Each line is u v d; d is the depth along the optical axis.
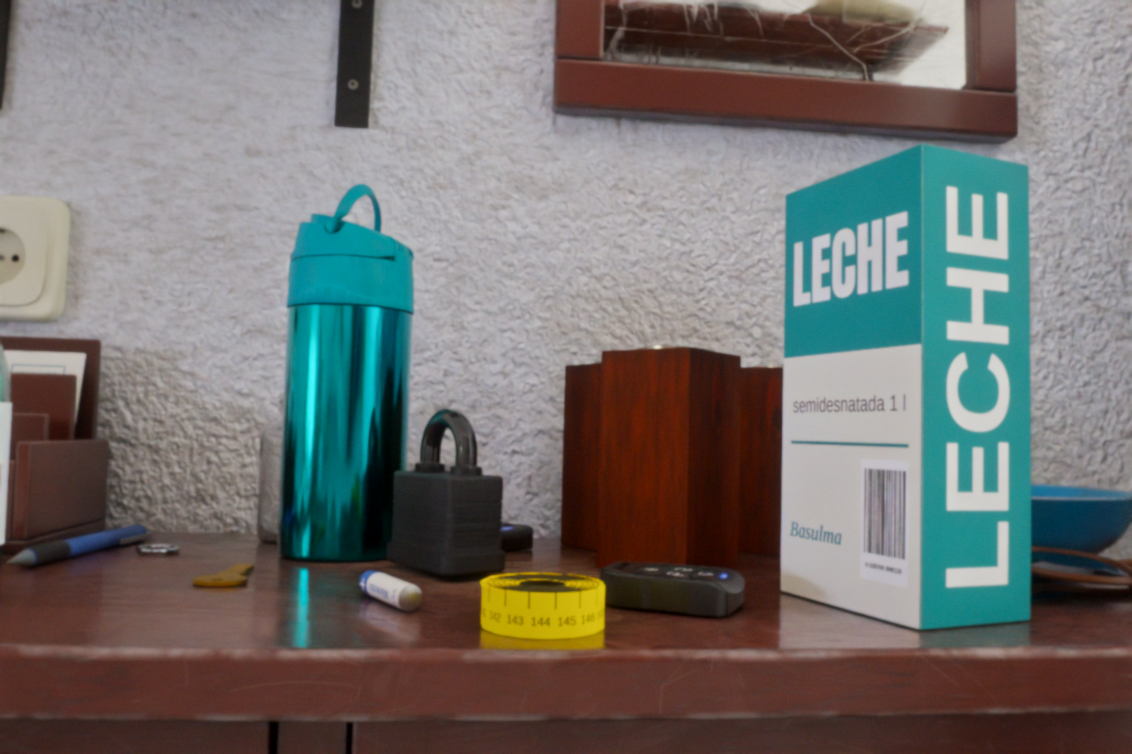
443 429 0.461
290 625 0.327
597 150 0.655
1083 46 0.701
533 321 0.643
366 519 0.480
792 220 0.430
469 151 0.645
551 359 0.642
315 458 0.477
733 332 0.658
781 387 0.558
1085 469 0.681
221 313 0.620
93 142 0.617
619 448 0.474
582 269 0.648
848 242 0.392
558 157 0.651
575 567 0.488
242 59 0.631
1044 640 0.331
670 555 0.451
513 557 0.520
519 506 0.634
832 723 0.327
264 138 0.630
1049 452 0.679
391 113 0.640
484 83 0.648
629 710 0.302
